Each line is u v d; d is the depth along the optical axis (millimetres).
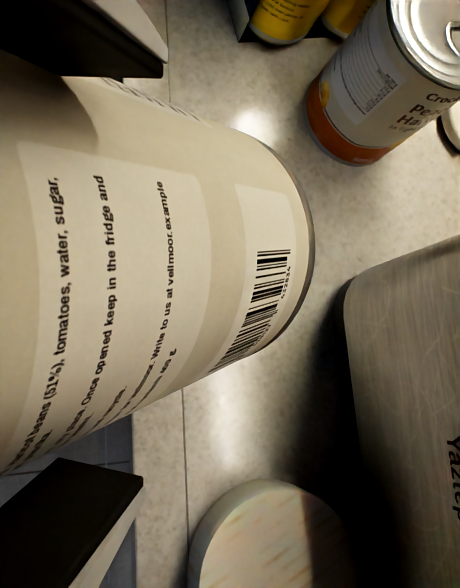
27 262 53
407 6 283
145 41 57
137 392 83
